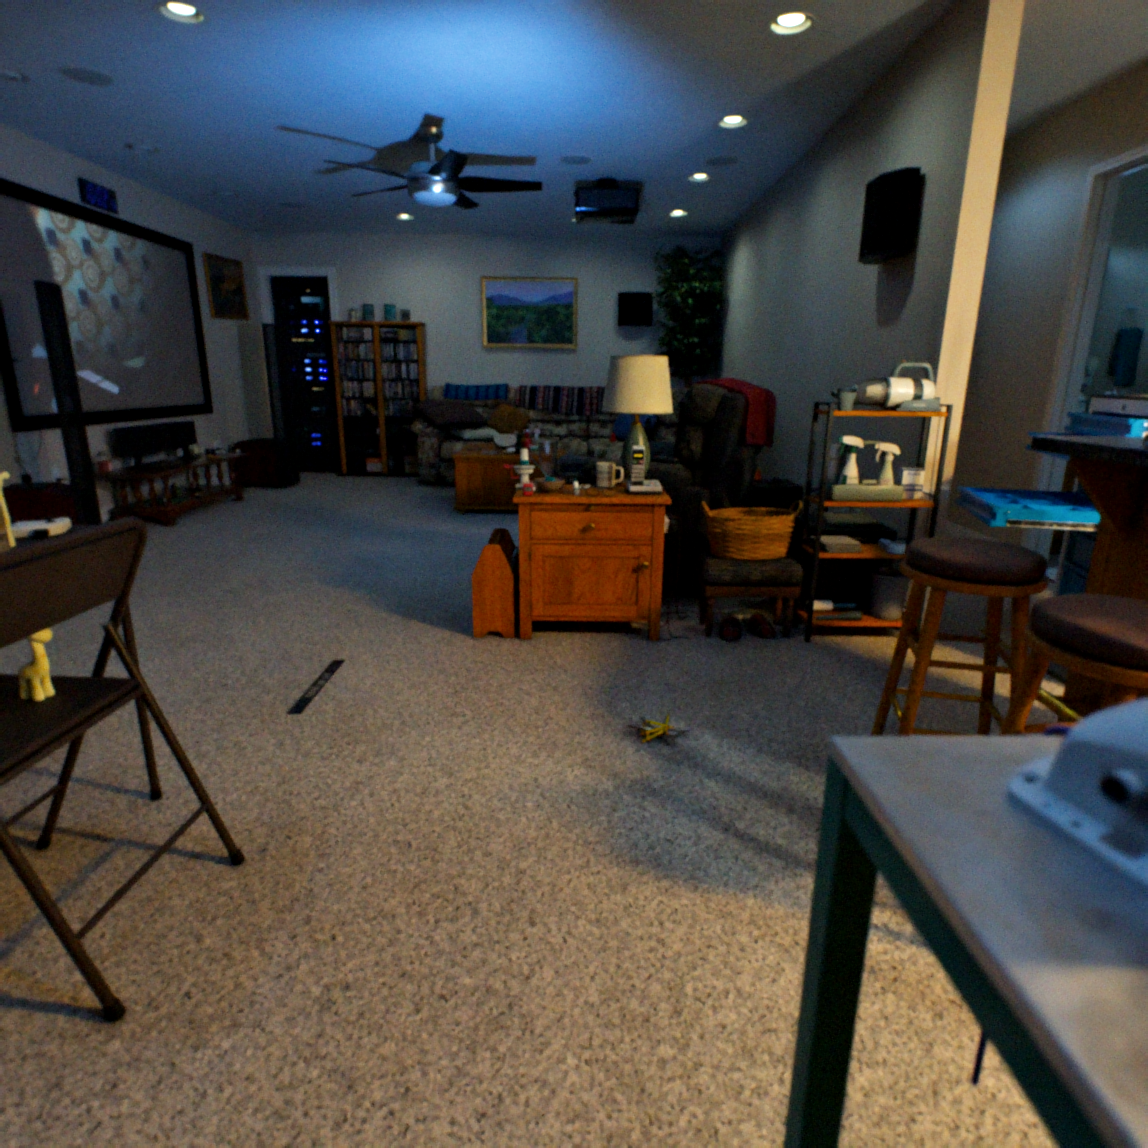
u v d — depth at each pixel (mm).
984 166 2659
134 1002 1245
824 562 3125
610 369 2988
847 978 626
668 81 3516
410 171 4229
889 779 539
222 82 3582
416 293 7501
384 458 7760
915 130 3075
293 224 6946
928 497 2996
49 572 1199
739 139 4356
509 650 2864
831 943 615
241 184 5502
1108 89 3473
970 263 2750
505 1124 1048
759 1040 1185
